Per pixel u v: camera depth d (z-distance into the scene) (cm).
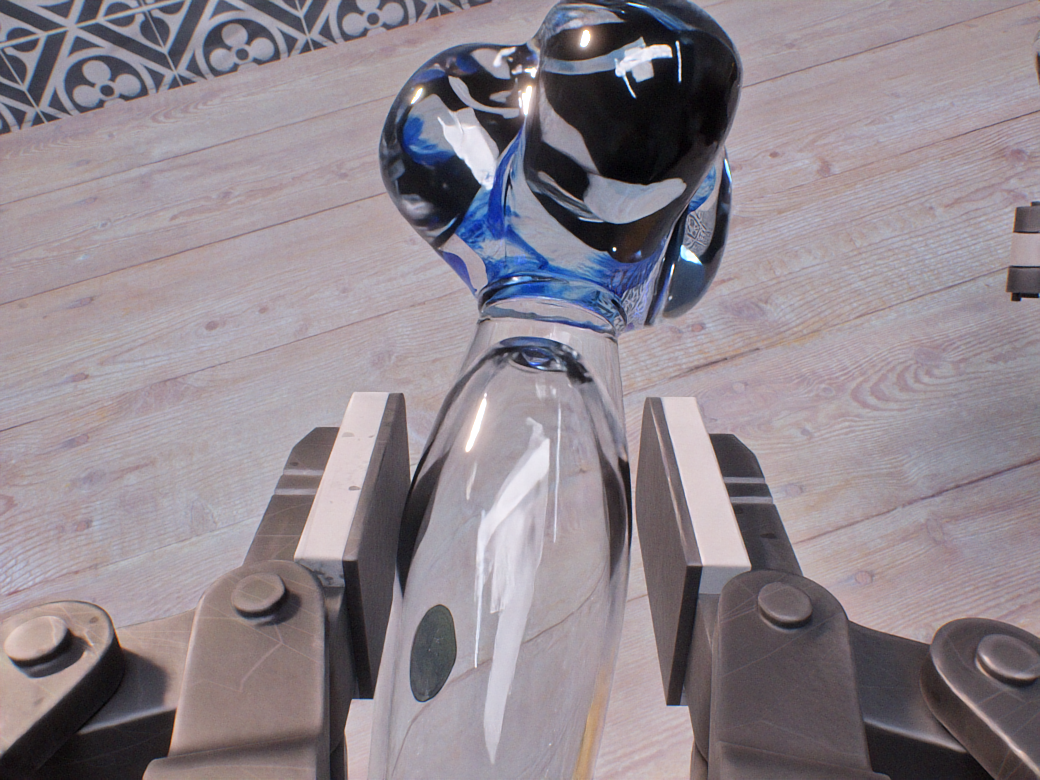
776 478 38.7
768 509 10.2
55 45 60.9
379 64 64.5
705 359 43.4
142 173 59.2
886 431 39.5
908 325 43.2
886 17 60.4
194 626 7.8
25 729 6.9
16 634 7.5
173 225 55.2
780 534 9.8
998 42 57.0
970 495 37.1
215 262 52.5
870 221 48.1
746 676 7.4
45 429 45.6
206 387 46.2
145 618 38.0
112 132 62.9
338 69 64.7
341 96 62.4
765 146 53.2
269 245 52.9
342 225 53.3
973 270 45.0
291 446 43.0
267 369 46.5
